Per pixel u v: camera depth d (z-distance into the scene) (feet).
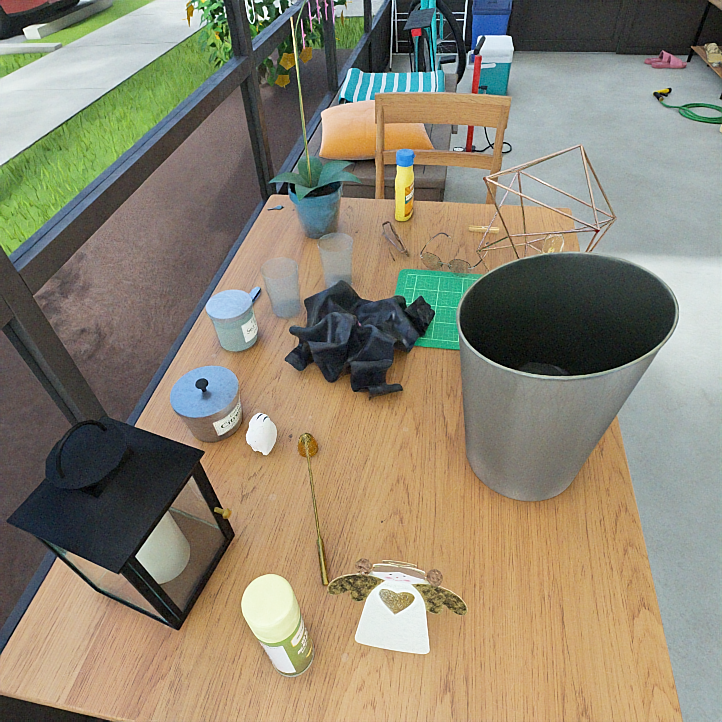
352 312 3.403
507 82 12.285
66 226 3.003
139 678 1.968
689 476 5.112
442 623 2.061
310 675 1.951
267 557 2.285
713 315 6.755
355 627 2.065
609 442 2.629
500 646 1.992
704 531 4.707
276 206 4.480
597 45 14.657
